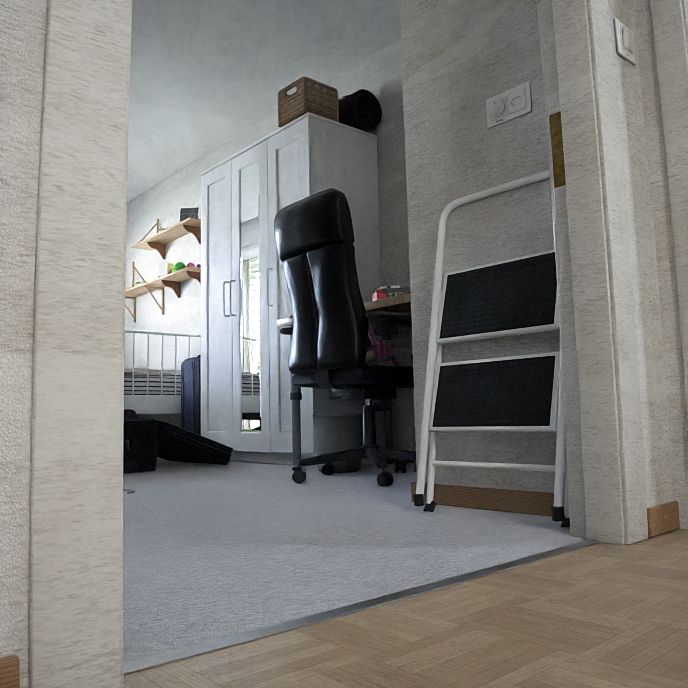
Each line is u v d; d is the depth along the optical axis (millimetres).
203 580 1106
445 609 911
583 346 1391
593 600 929
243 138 5158
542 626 824
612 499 1323
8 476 599
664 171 1520
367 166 3925
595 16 1429
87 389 643
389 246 3889
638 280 1454
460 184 1974
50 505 610
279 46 3967
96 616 626
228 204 4243
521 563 1161
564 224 1464
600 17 1445
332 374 2689
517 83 1839
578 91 1428
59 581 608
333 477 2926
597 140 1393
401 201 3835
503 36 1883
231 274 4168
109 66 689
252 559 1266
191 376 4543
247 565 1214
